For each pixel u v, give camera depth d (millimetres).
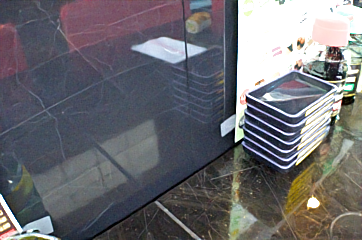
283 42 349
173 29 245
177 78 270
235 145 385
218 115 334
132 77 237
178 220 277
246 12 282
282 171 299
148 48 236
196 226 268
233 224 267
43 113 197
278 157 294
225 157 347
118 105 238
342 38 310
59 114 206
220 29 282
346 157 328
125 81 234
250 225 264
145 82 248
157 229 268
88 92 215
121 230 269
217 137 350
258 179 313
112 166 259
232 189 304
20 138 191
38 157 207
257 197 292
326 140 358
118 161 262
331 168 315
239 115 344
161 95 265
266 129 294
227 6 276
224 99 330
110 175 262
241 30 287
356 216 256
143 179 293
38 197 218
